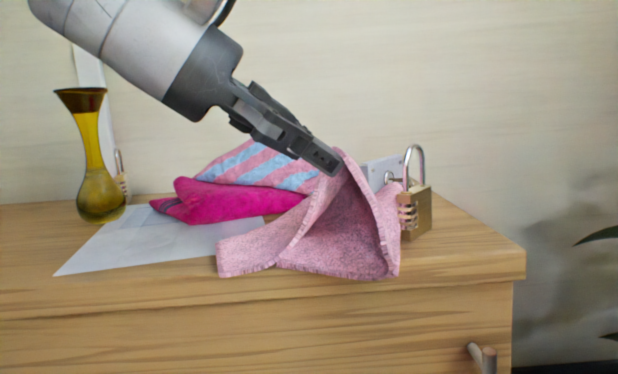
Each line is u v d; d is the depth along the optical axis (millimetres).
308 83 744
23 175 758
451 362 408
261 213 543
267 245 408
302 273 373
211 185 615
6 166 754
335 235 395
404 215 415
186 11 304
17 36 713
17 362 394
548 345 857
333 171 382
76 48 703
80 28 286
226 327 394
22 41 715
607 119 773
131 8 286
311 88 745
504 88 756
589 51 749
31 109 737
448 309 398
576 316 847
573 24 739
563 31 741
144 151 757
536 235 811
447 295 395
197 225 530
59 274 393
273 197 556
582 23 739
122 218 593
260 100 337
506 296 397
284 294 377
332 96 749
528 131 772
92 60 708
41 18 289
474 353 390
